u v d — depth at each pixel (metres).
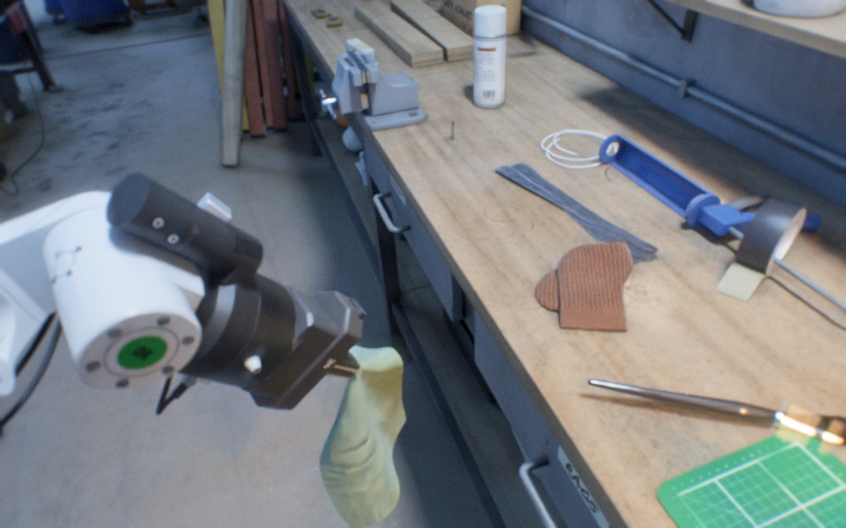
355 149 2.607
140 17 6.064
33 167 3.263
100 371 0.302
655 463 0.542
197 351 0.366
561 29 1.464
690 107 1.124
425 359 1.605
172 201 0.323
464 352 1.581
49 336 2.101
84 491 1.580
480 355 0.857
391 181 1.176
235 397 1.819
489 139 1.124
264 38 3.122
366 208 2.273
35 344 0.373
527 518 1.221
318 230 2.568
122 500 1.552
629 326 0.690
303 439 1.677
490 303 0.738
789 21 0.720
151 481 1.593
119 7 5.630
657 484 0.525
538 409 0.640
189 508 1.522
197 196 2.882
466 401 1.479
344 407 0.567
